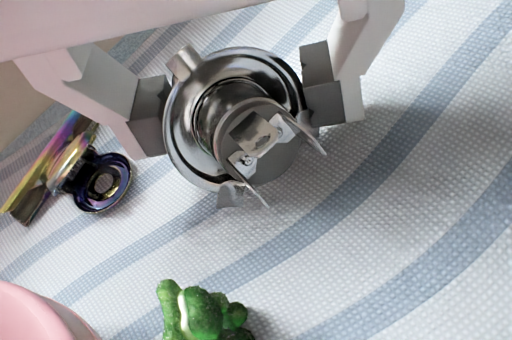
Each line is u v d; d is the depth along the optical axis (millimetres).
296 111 146
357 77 123
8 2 98
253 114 119
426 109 138
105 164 191
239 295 136
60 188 185
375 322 115
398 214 127
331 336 119
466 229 117
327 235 133
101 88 133
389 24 111
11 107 297
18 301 118
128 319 150
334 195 138
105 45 307
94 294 162
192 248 153
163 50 217
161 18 102
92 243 175
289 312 127
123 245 168
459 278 112
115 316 153
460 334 106
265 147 106
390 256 122
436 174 127
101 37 106
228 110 123
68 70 120
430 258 117
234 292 138
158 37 225
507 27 140
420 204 125
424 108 139
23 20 101
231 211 153
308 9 186
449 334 107
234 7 100
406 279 117
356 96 128
